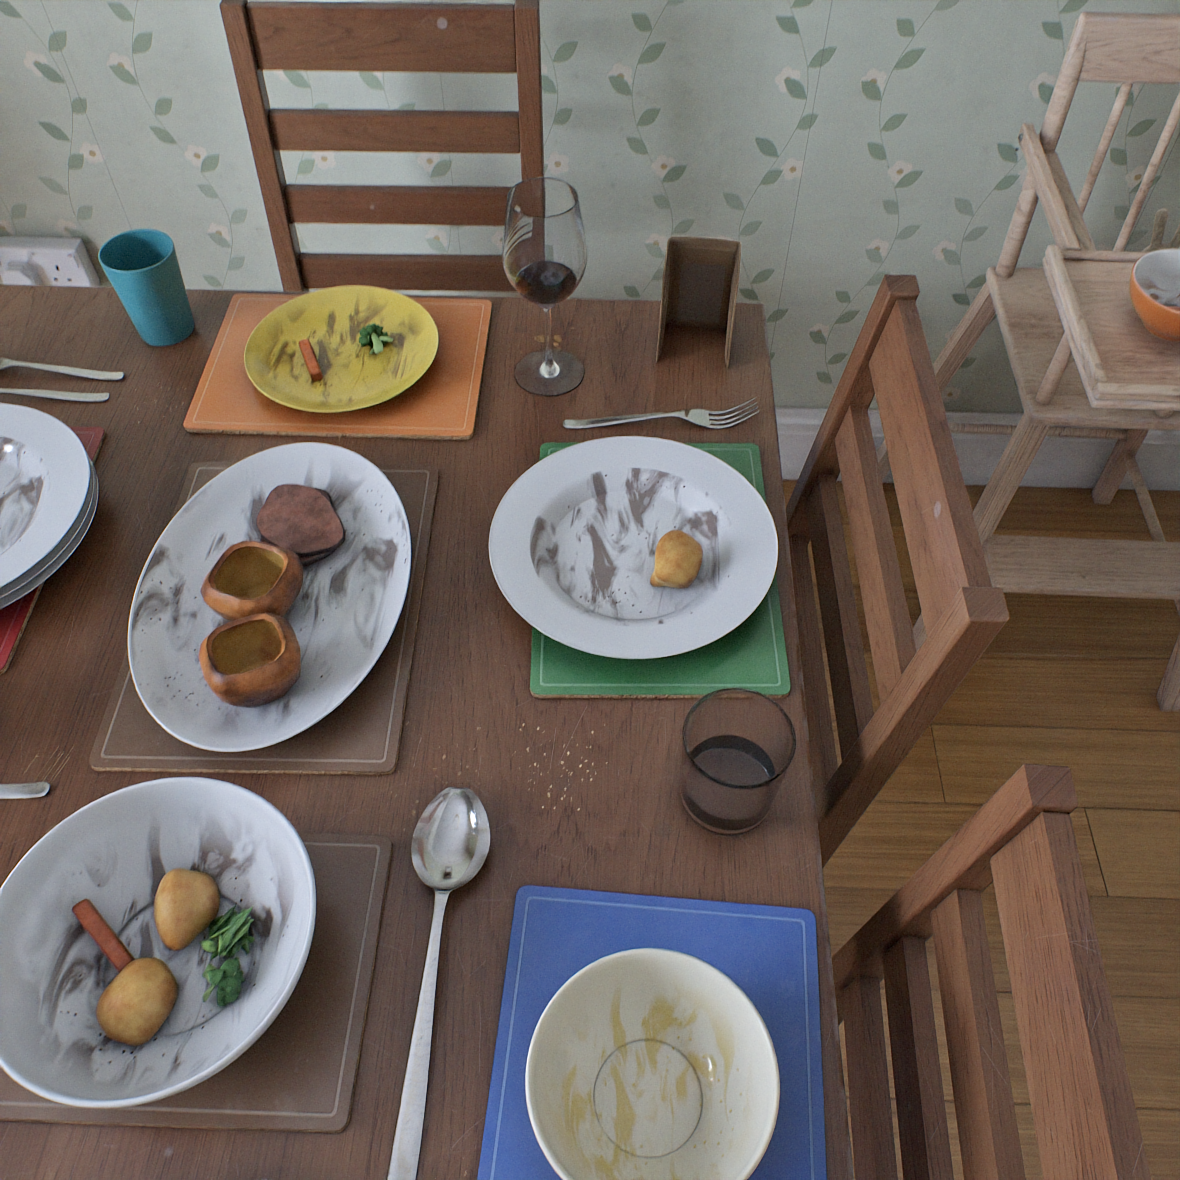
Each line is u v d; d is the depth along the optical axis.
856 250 1.648
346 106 1.490
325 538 0.924
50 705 0.855
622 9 1.372
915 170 1.538
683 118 1.487
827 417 1.037
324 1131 0.663
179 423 1.055
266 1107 0.669
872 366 0.945
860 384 0.980
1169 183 1.541
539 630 0.896
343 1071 0.683
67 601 0.919
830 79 1.436
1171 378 1.092
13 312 1.159
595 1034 0.677
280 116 1.315
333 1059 0.687
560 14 1.380
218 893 0.737
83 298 1.175
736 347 1.129
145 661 0.847
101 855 0.730
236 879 0.742
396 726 0.838
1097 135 1.487
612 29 1.393
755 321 1.156
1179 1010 1.439
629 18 1.381
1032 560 1.473
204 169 1.575
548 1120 0.626
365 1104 0.676
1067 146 1.501
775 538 0.926
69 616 0.909
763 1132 0.607
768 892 0.763
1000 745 1.687
